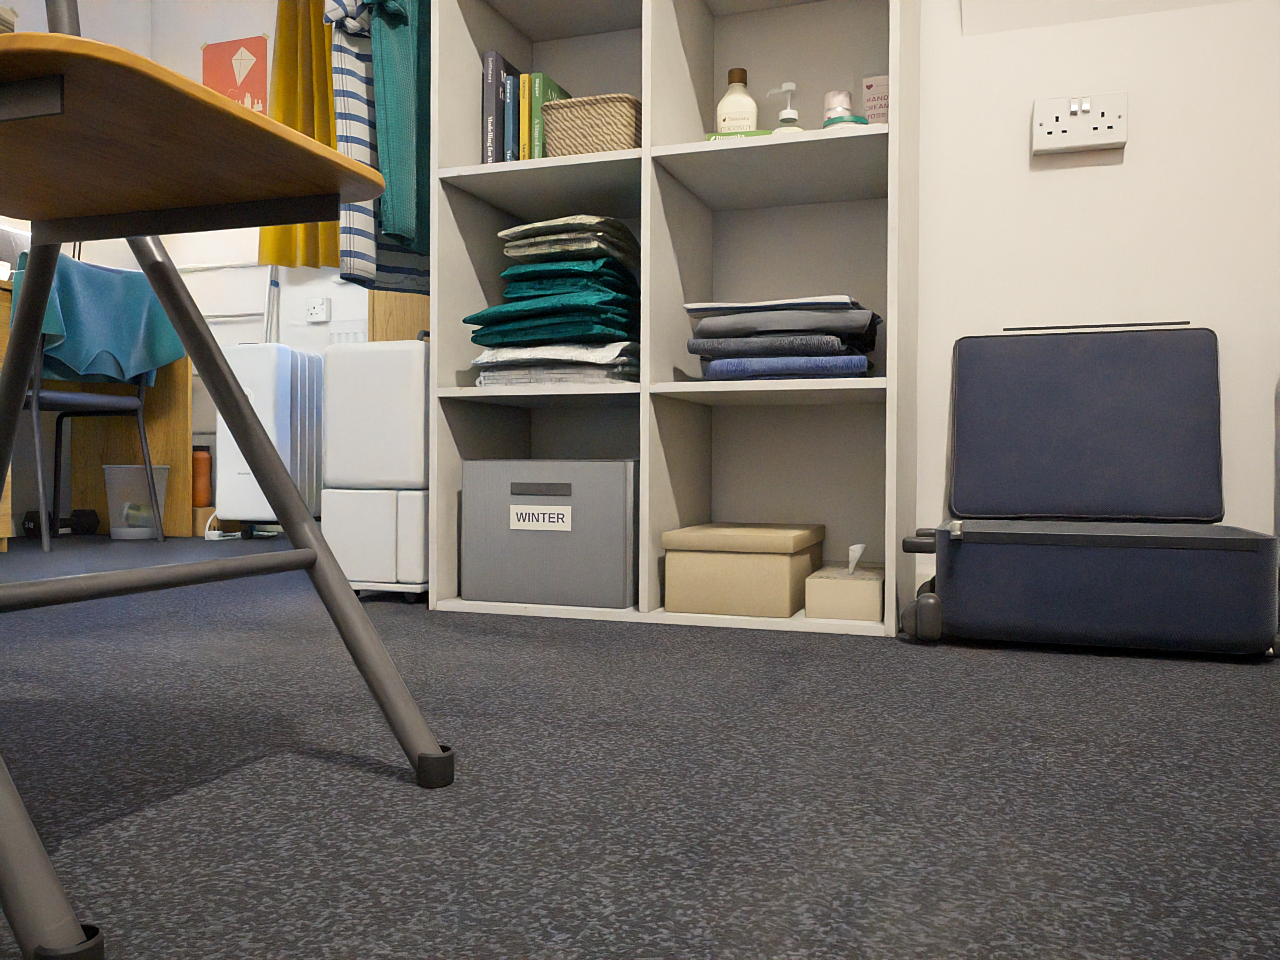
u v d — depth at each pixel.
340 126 1.810
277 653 1.328
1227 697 1.102
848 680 1.179
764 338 1.566
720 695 1.098
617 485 1.650
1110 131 1.693
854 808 0.736
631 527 1.670
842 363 1.524
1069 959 0.511
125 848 0.651
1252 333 1.657
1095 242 1.733
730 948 0.520
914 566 1.797
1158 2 1.694
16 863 0.473
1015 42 1.772
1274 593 1.272
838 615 1.552
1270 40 1.645
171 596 1.896
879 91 1.741
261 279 3.808
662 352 1.666
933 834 0.684
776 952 0.516
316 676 1.185
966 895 0.587
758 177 1.715
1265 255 1.650
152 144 0.645
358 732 0.937
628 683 1.156
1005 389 1.728
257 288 3.815
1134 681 1.182
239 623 1.578
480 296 1.870
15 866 0.472
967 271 1.801
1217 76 1.671
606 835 0.679
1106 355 1.690
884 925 0.547
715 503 1.955
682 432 1.773
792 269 1.903
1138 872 0.621
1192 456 1.610
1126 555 1.311
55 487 3.354
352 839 0.669
